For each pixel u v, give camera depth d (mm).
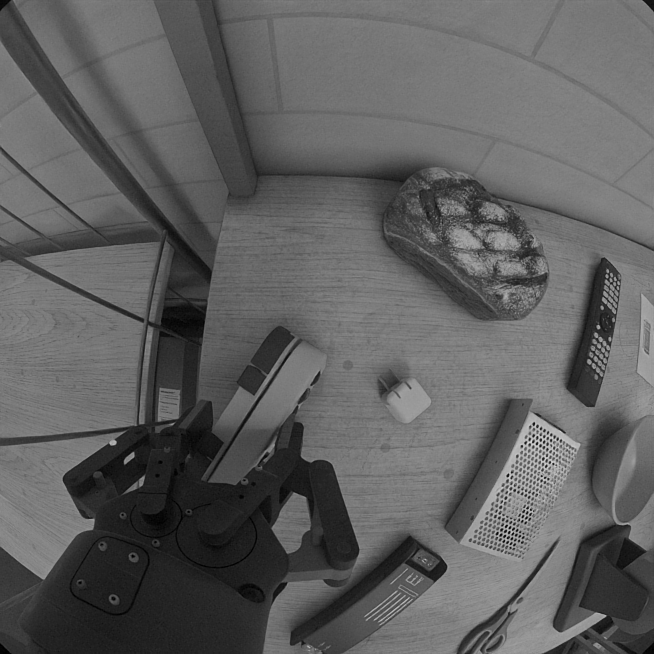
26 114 157
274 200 326
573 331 298
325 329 294
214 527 84
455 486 260
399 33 153
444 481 262
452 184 224
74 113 135
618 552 198
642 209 265
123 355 332
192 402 803
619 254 330
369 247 314
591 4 59
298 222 319
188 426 151
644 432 232
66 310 344
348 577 90
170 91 203
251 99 228
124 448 120
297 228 318
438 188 225
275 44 170
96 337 336
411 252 274
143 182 341
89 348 333
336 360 287
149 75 178
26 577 448
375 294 302
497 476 227
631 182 228
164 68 174
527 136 232
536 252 220
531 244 207
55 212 367
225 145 242
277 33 158
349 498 258
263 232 316
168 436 137
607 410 276
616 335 299
